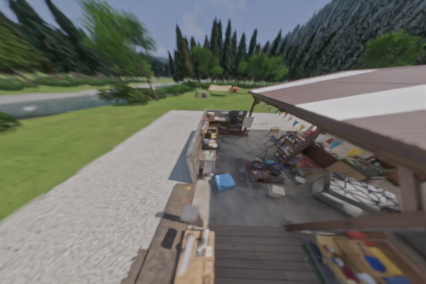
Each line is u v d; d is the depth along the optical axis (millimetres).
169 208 2454
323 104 1703
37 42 23822
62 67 27289
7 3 20012
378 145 872
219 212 2567
